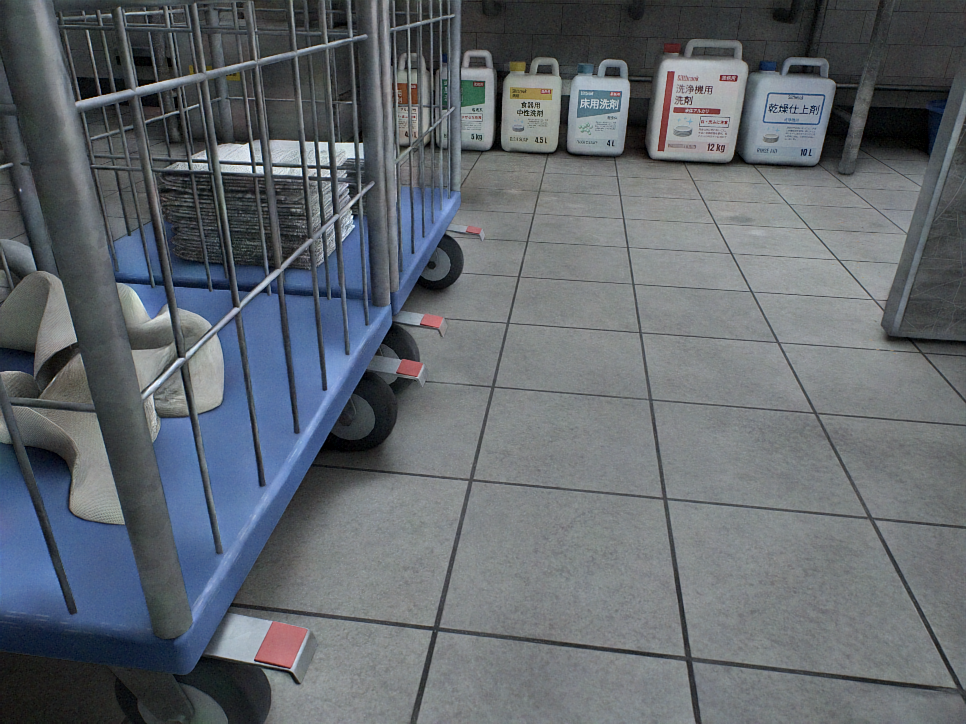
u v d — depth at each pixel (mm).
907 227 1605
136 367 545
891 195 1850
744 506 735
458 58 1098
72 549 436
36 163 267
